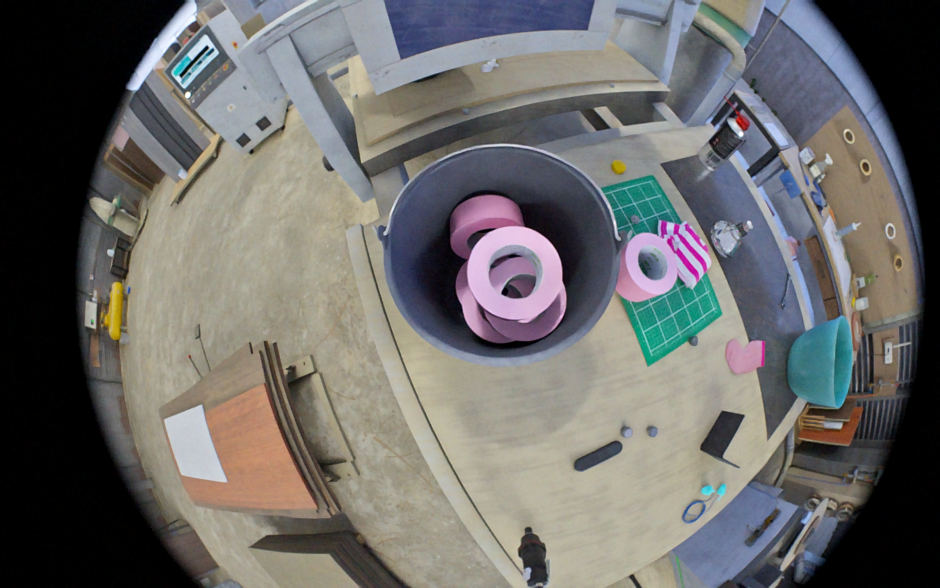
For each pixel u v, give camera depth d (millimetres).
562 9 428
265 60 308
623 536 421
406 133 691
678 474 459
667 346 534
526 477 473
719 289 569
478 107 715
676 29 571
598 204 323
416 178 326
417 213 362
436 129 692
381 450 1265
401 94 719
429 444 505
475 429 499
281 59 332
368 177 876
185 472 551
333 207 1616
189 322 1387
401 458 1258
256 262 1526
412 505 1182
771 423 465
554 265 365
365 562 877
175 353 1293
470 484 469
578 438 494
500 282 406
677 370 523
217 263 1530
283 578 553
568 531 434
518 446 491
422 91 719
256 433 745
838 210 689
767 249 600
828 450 658
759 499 777
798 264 1564
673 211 616
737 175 668
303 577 606
